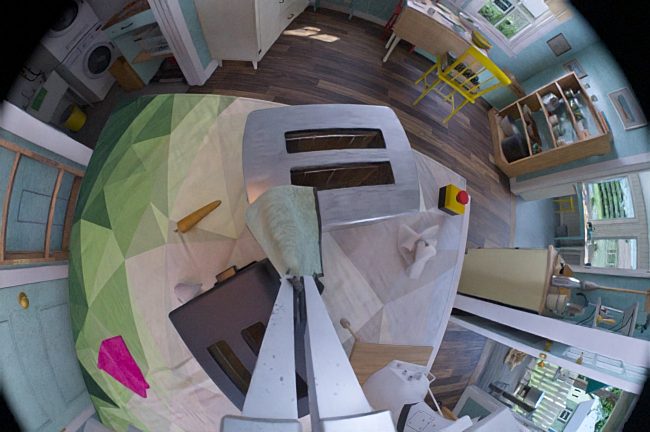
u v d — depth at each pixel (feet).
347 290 1.552
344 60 4.317
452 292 1.752
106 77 2.324
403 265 1.633
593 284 1.703
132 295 1.239
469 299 4.039
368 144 1.099
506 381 5.943
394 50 4.633
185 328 0.751
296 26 4.038
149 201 1.269
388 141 0.877
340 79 4.297
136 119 1.185
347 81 4.330
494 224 5.239
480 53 1.900
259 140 0.777
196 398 1.329
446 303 1.729
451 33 2.367
